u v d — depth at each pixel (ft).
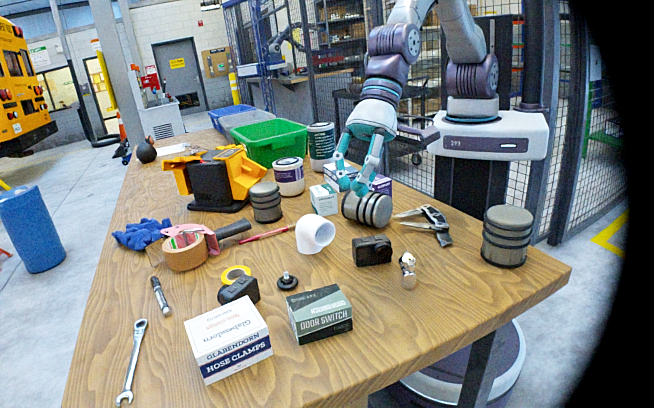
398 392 3.584
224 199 3.251
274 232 2.676
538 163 4.824
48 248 8.208
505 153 2.282
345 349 1.560
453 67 2.411
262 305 1.954
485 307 1.603
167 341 1.808
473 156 2.431
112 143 24.849
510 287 1.683
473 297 1.686
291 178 3.221
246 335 1.504
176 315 1.999
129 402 1.448
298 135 4.141
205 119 28.227
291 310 1.647
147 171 5.254
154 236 2.820
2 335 6.064
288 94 14.693
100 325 2.015
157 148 6.815
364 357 1.497
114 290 2.351
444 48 2.783
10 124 16.504
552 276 1.669
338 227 2.631
